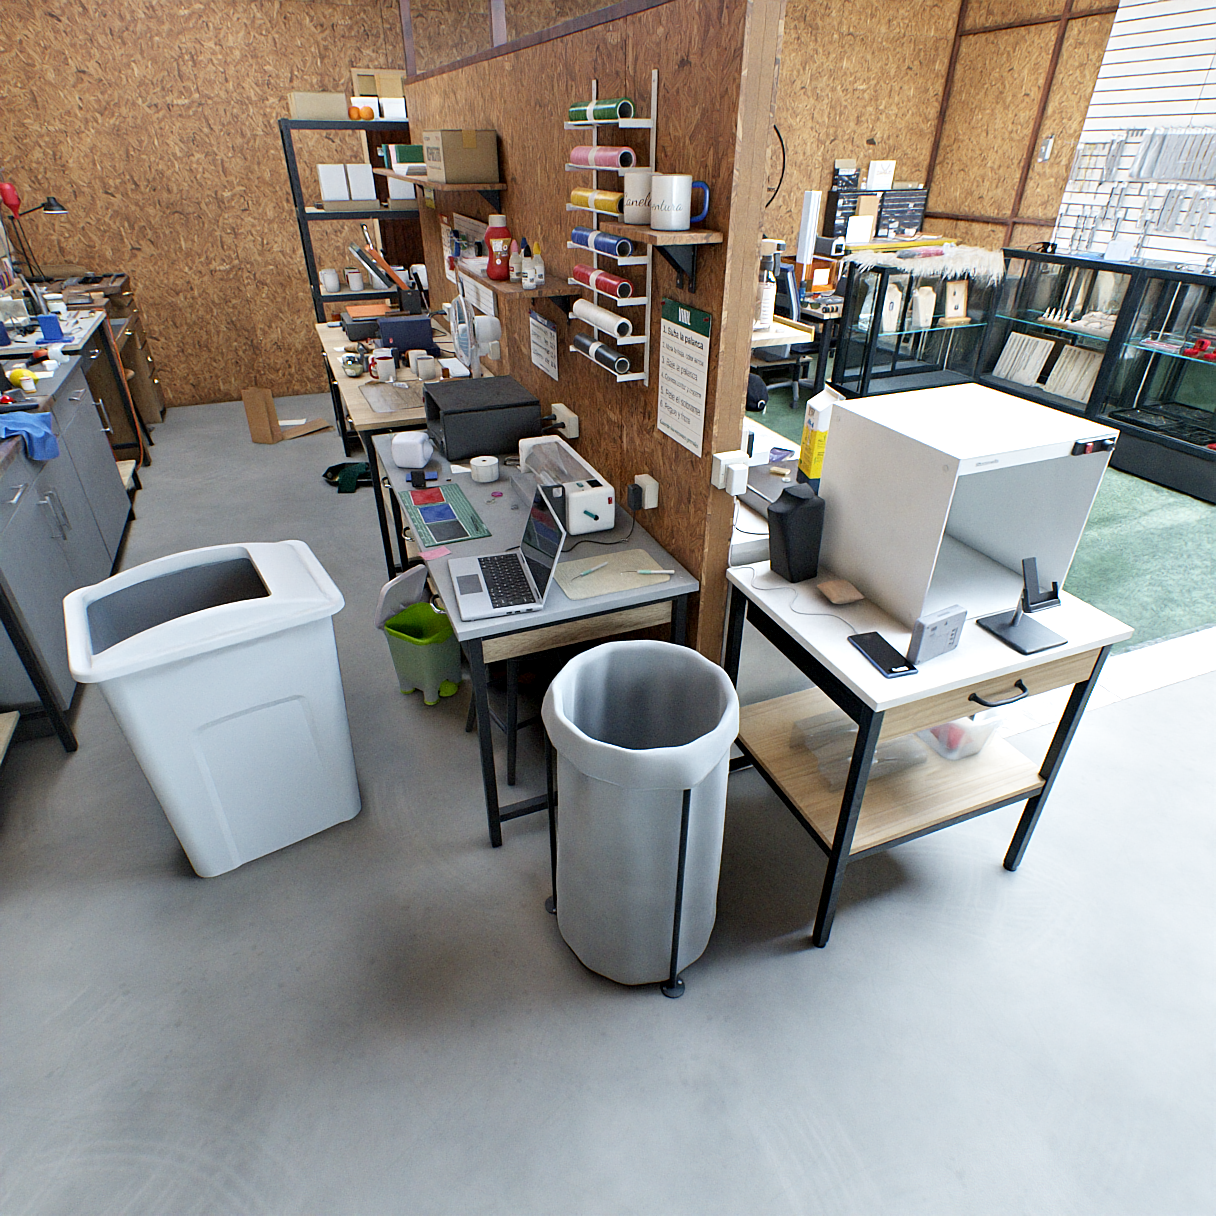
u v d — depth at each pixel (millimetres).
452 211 3637
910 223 7310
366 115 4109
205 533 3908
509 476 2554
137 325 5196
